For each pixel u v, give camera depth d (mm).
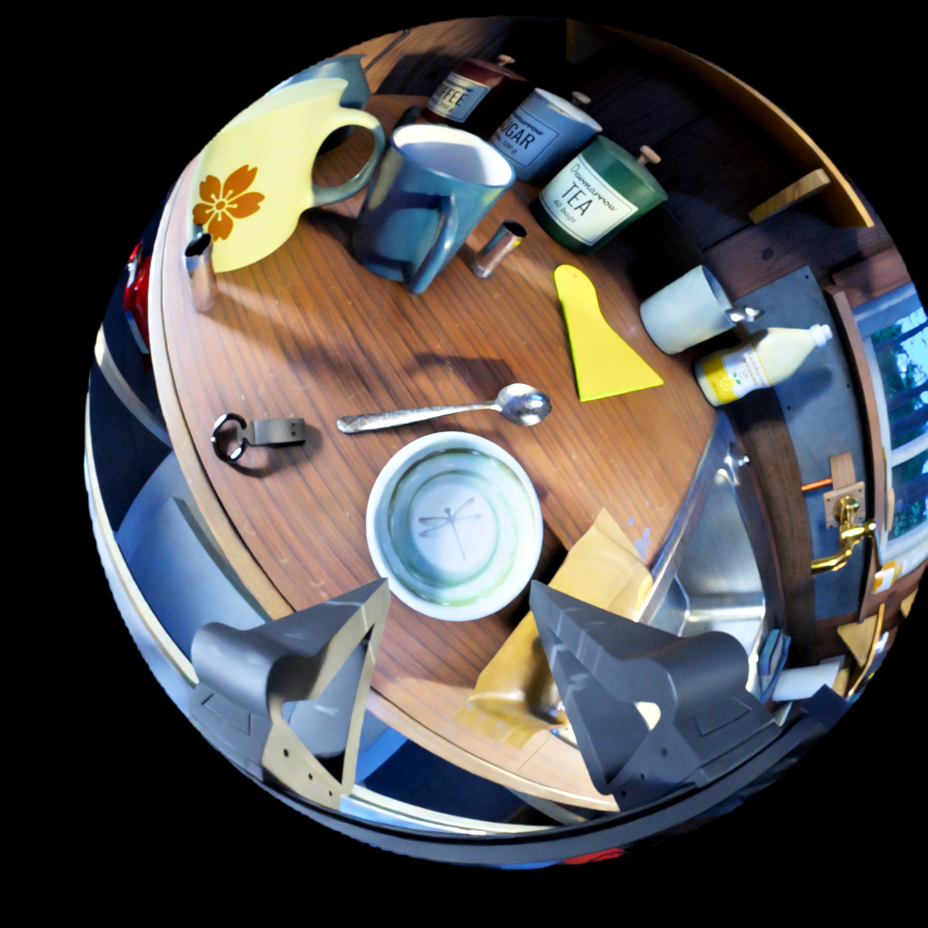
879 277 168
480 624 174
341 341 170
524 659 141
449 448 174
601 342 303
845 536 273
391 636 145
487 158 162
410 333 197
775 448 458
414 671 144
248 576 113
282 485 136
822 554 460
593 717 64
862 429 319
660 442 322
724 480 419
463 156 164
